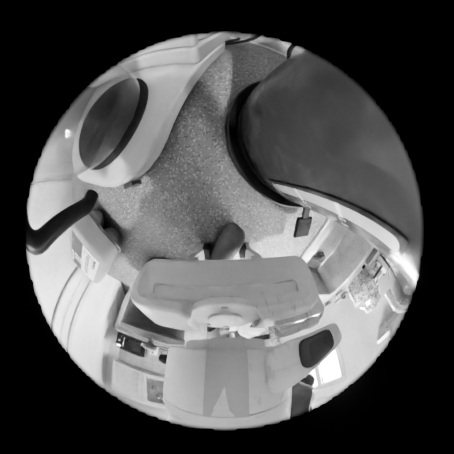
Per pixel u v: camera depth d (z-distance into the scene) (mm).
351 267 360
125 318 99
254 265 131
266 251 212
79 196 121
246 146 94
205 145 123
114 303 1323
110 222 160
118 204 147
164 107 68
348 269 373
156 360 1090
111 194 137
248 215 174
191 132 113
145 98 54
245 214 173
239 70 60
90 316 582
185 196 154
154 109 67
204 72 61
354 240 379
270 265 129
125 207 151
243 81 74
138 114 63
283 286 106
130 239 181
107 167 88
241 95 76
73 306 336
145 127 76
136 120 67
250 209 170
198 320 99
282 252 217
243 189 155
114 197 140
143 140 83
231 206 166
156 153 104
